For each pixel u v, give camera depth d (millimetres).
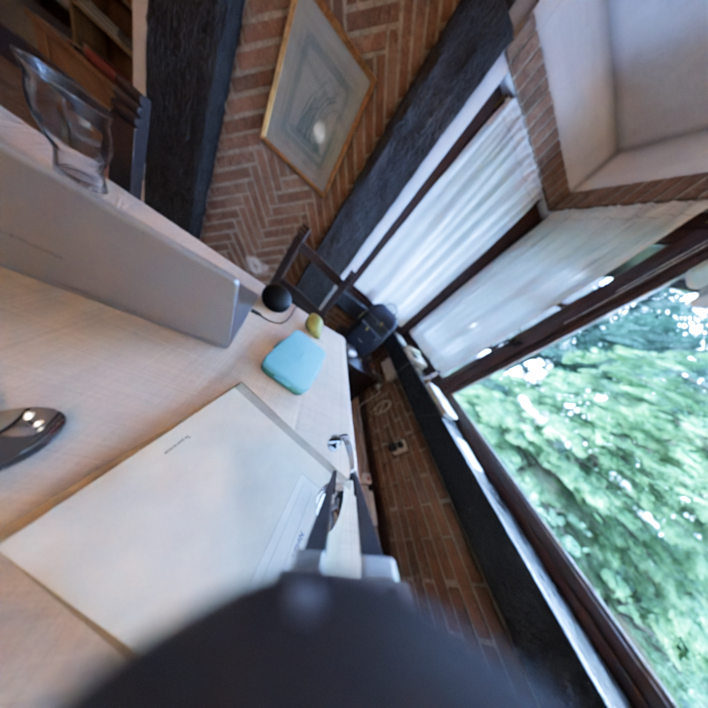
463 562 695
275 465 220
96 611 103
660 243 747
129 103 374
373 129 937
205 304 161
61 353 174
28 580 104
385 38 768
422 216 1151
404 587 70
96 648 104
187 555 137
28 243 133
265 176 1043
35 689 90
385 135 873
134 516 132
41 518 110
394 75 830
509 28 694
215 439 197
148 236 97
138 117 390
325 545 95
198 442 186
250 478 195
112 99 368
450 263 1351
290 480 221
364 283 1436
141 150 425
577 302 851
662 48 684
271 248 1294
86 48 858
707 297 567
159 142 879
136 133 399
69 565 107
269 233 1231
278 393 317
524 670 499
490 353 1061
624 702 399
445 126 857
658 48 690
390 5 721
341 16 733
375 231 1187
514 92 833
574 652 408
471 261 1332
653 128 830
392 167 946
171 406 204
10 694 86
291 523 193
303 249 967
